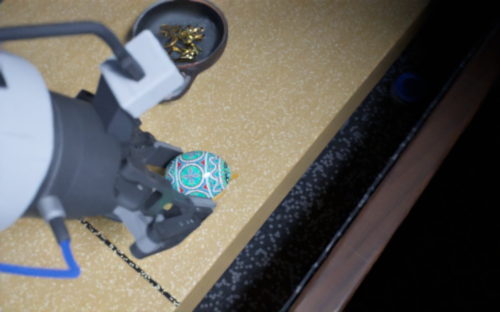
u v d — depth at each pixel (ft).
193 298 1.702
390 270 4.012
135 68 0.795
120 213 0.969
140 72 0.809
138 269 1.643
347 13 2.166
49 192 0.793
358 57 2.047
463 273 3.982
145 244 0.944
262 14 2.177
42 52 2.113
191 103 1.961
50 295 1.611
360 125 2.230
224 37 1.928
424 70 2.368
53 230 0.776
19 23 2.196
